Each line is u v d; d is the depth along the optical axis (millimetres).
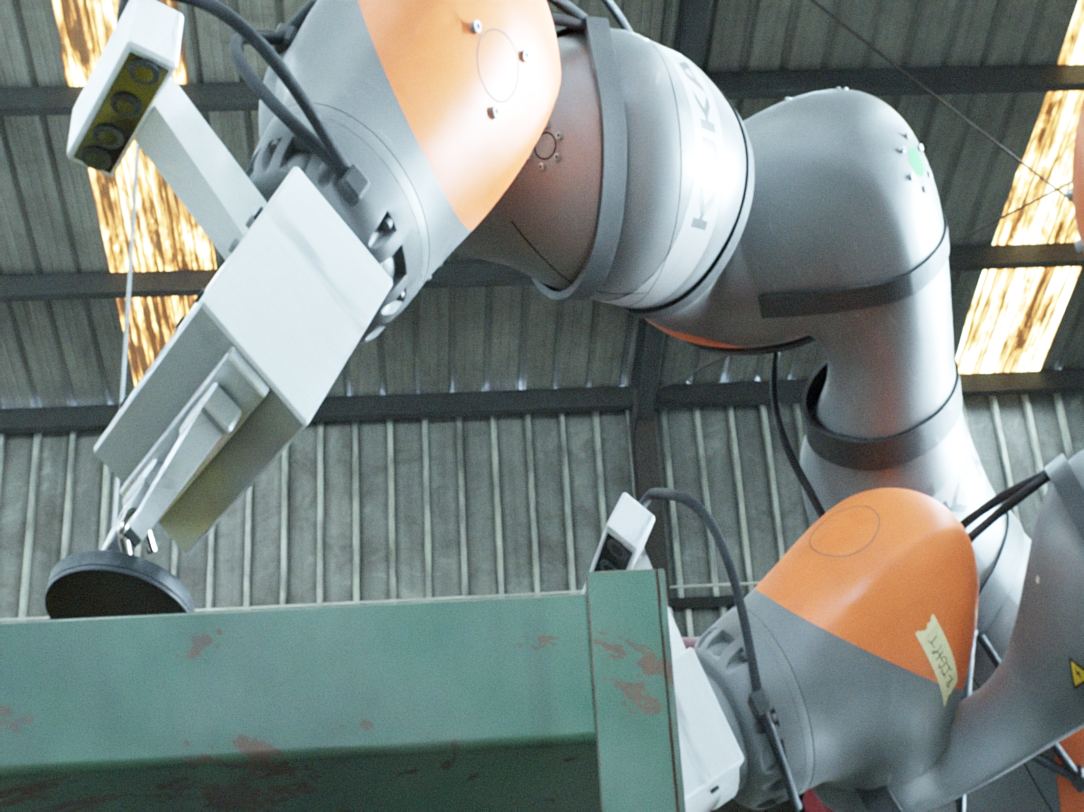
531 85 848
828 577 1003
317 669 554
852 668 982
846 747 994
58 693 544
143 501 668
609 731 547
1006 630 1174
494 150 828
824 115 1100
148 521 663
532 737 549
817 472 1188
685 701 936
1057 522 1011
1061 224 10378
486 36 822
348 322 708
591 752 557
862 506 1045
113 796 554
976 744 1043
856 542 1015
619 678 555
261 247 693
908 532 1012
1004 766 1029
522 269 988
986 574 1173
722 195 988
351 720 547
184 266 9974
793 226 1096
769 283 1118
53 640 552
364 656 557
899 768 1016
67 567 666
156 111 752
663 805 537
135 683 548
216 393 678
